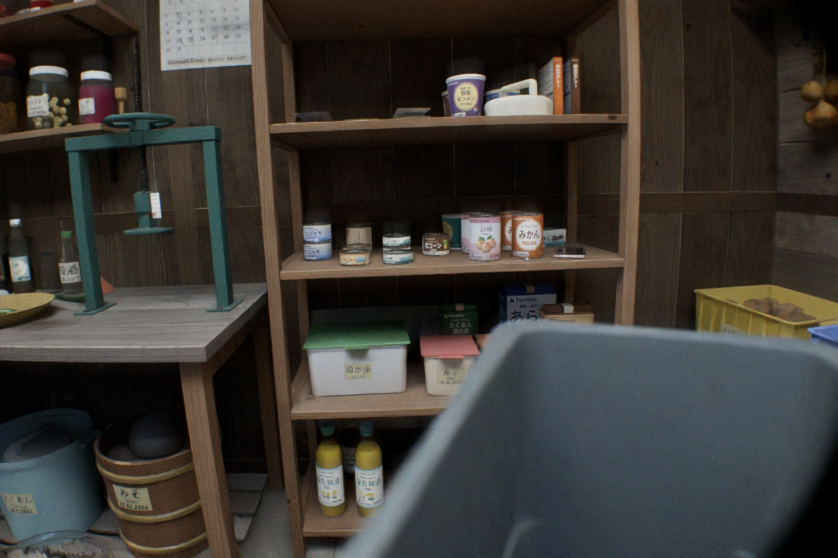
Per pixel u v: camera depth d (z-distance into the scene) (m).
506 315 1.286
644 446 0.358
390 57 1.320
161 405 1.309
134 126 1.024
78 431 1.334
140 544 1.055
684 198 1.376
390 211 1.384
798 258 1.286
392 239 1.155
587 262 1.020
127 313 1.078
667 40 1.299
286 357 1.065
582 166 1.364
